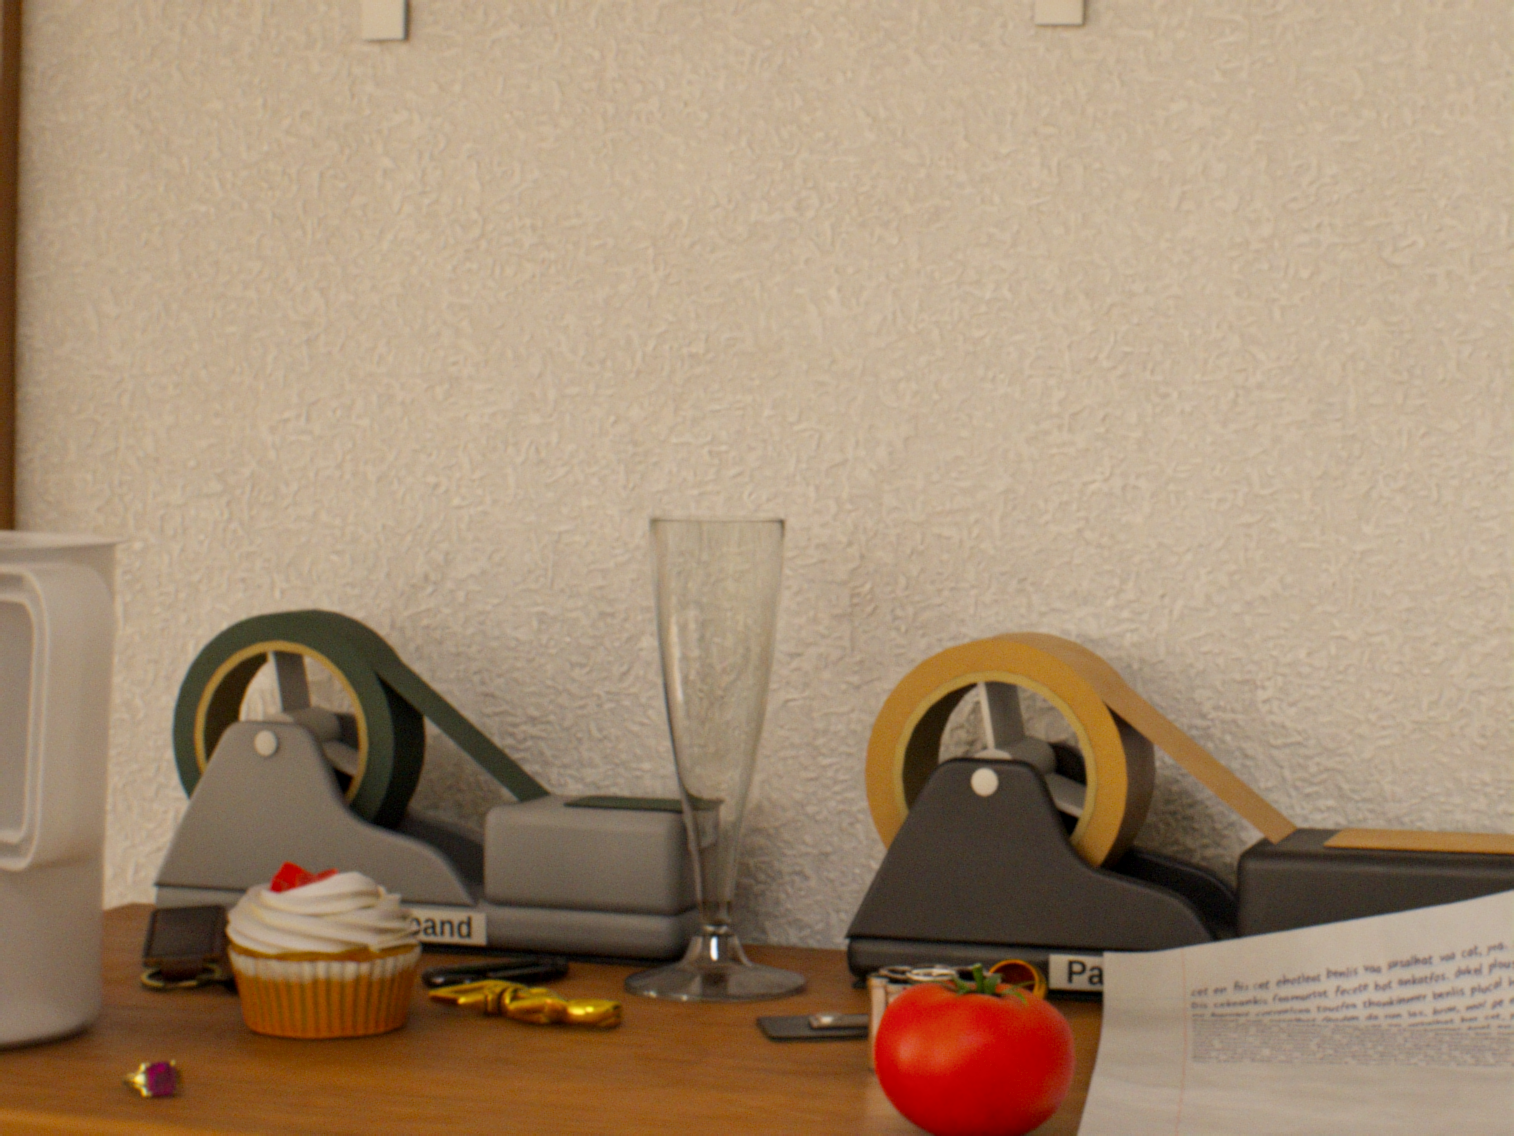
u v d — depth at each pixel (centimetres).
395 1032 111.9
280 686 131.0
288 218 137.7
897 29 131.4
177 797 139.6
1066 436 130.1
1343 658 127.8
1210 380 128.8
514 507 135.6
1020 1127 95.6
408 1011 115.8
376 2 136.1
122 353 139.7
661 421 134.0
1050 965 120.5
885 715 123.1
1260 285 128.2
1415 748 127.2
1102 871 120.3
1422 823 127.2
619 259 134.3
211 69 138.5
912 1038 95.0
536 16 134.9
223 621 138.8
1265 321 128.2
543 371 135.2
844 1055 110.0
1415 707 127.2
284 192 137.7
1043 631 130.5
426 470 136.5
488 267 135.6
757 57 132.7
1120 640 129.8
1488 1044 112.7
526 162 135.2
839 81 132.0
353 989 110.3
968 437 131.0
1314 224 127.7
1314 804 128.2
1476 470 126.4
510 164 135.3
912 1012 95.6
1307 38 127.6
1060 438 130.2
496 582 135.8
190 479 139.1
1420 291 126.8
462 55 135.7
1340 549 127.7
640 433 134.2
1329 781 128.0
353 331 137.1
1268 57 128.0
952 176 131.0
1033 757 124.0
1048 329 130.2
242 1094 101.2
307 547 137.8
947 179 131.0
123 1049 107.4
